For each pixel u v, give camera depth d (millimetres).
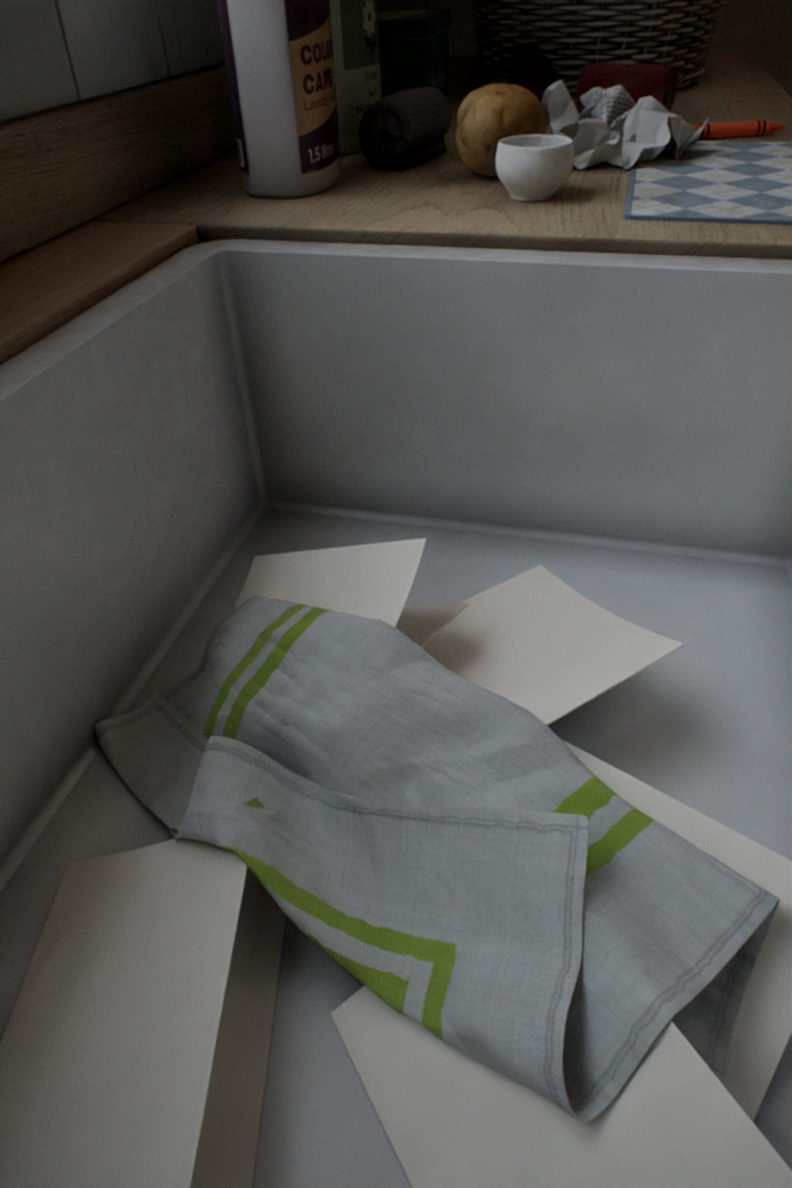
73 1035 358
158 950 373
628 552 651
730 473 600
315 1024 369
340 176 733
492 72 1143
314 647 448
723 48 1505
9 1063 357
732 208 588
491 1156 314
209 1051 314
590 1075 309
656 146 691
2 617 414
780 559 632
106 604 504
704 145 780
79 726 491
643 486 624
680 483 615
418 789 396
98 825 459
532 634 502
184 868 404
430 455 655
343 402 645
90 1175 306
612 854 365
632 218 581
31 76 564
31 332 450
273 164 652
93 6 618
